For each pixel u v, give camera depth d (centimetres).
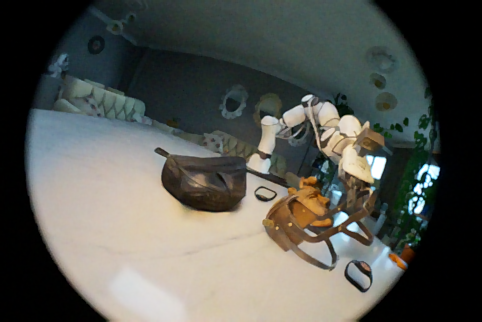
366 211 17.5
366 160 30.5
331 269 20.4
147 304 8.1
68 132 30.8
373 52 103.1
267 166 104.2
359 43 107.5
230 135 323.9
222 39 241.8
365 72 146.8
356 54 128.1
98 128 51.0
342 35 113.9
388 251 32.1
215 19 182.0
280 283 17.0
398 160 238.0
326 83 244.3
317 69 217.3
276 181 92.7
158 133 104.8
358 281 17.1
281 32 167.7
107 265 9.6
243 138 321.0
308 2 93.4
